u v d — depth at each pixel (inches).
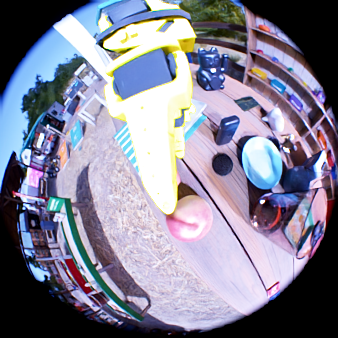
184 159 9.04
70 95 55.65
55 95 256.97
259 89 31.89
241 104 8.42
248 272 3.09
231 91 9.38
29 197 45.95
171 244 35.71
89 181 65.37
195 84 11.58
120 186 53.39
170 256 33.57
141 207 45.74
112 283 31.96
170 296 21.48
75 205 49.45
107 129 75.24
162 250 35.73
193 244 6.47
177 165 9.08
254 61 19.65
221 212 7.22
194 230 4.62
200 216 4.87
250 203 5.93
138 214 45.11
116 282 32.11
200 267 5.34
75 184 73.69
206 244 6.12
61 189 88.66
